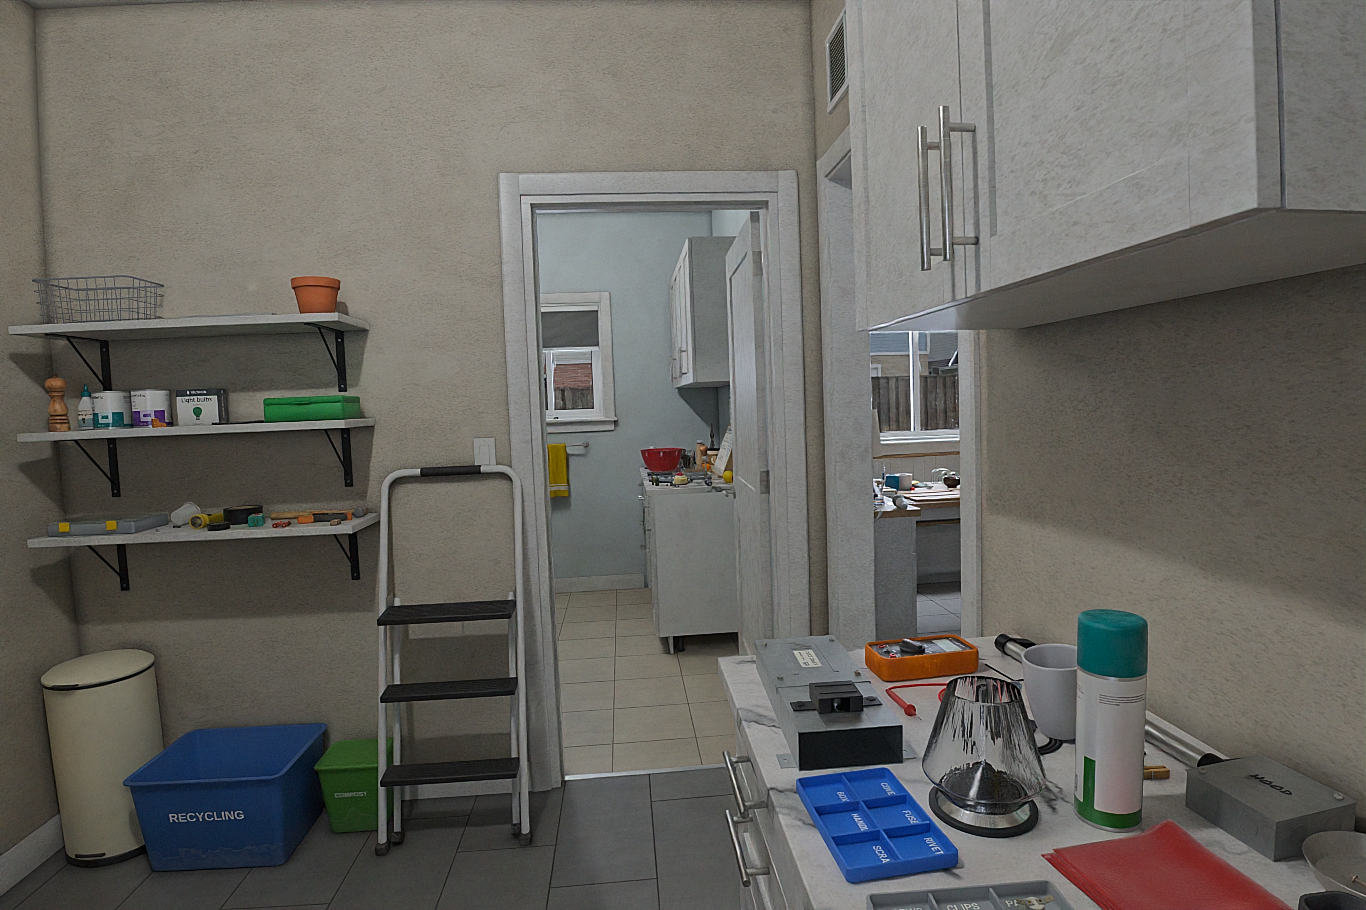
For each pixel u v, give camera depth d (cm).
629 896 192.4
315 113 229.9
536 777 248.4
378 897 193.9
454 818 232.9
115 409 217.5
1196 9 47.2
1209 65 46.6
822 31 230.3
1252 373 77.7
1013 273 72.8
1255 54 43.1
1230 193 45.7
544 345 513.3
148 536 207.4
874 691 95.7
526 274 239.6
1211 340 83.2
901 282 102.2
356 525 216.9
